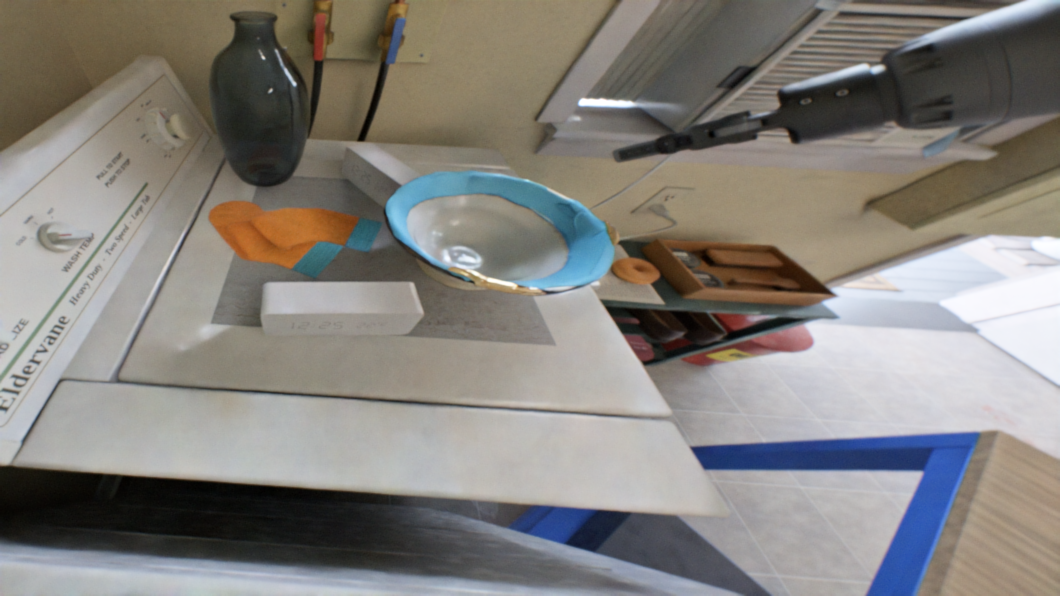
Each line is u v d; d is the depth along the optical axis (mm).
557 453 303
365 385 342
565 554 416
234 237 471
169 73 595
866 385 1231
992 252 1483
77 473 801
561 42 589
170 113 554
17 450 292
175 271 442
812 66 534
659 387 1203
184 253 466
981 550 329
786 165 760
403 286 351
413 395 337
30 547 285
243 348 367
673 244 945
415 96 689
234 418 316
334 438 307
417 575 284
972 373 1277
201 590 236
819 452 532
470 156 679
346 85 678
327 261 458
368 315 331
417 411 325
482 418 323
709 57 616
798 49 511
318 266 451
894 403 1186
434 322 396
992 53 247
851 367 1280
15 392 299
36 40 570
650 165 798
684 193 860
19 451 293
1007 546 332
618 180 843
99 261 402
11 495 616
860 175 786
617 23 550
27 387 309
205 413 319
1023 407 1189
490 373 355
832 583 853
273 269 447
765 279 903
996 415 1166
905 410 1170
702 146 353
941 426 1135
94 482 874
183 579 240
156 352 361
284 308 328
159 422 312
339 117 740
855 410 1165
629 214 944
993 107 258
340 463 293
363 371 353
